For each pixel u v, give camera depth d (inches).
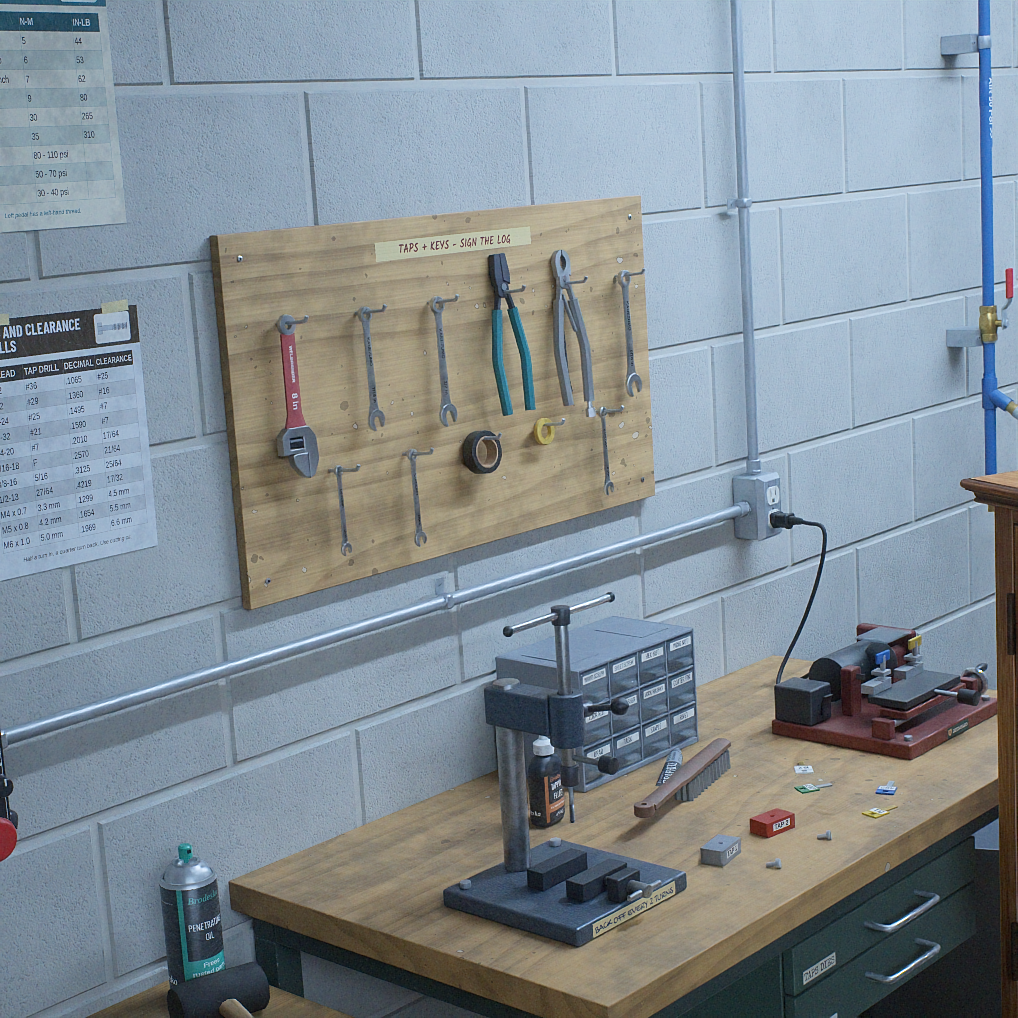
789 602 124.83
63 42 79.89
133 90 82.99
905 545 135.48
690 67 112.33
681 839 92.04
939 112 134.23
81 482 82.33
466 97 98.36
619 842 92.17
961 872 98.07
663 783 95.92
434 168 97.03
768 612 123.08
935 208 134.87
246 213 88.07
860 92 126.35
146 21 83.03
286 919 87.83
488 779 102.71
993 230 141.46
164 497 85.82
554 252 103.18
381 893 87.65
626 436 109.43
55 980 83.46
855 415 129.09
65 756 82.91
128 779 85.57
